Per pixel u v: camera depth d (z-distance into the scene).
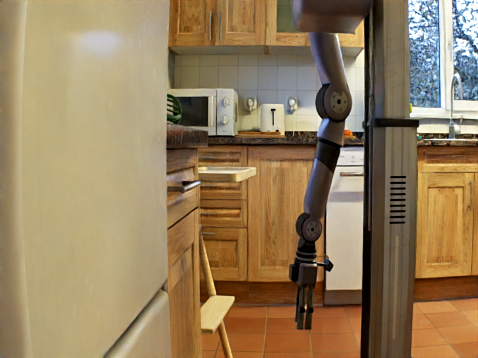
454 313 2.893
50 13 0.332
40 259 0.320
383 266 1.121
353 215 3.046
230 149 3.027
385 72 1.130
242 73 3.603
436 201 3.088
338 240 3.044
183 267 1.200
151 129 0.646
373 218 1.140
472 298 3.167
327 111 1.389
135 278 0.563
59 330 0.345
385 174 1.119
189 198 1.275
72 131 0.383
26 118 0.301
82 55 0.401
